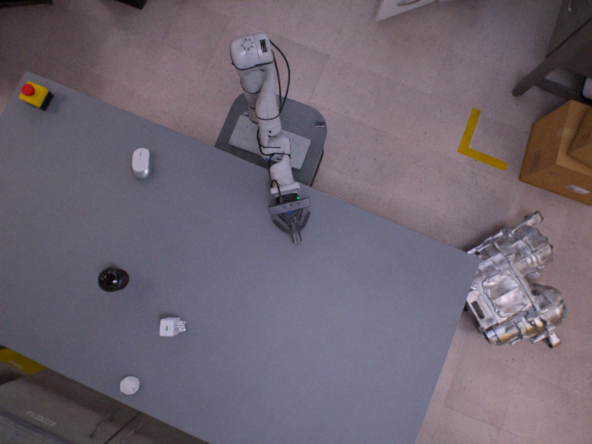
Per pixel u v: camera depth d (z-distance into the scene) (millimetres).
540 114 2072
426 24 2142
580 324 1912
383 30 2134
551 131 1845
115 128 1293
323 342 1199
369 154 2029
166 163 1277
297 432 1160
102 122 1296
